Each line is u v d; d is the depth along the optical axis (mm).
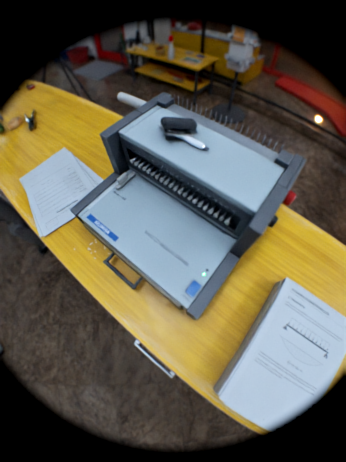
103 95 2460
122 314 455
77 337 1214
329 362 349
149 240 449
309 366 350
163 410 1036
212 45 2114
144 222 469
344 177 1817
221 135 421
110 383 1099
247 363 359
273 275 493
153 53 2097
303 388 331
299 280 486
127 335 1226
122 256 457
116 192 509
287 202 414
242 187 357
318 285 479
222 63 2242
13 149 723
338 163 1904
